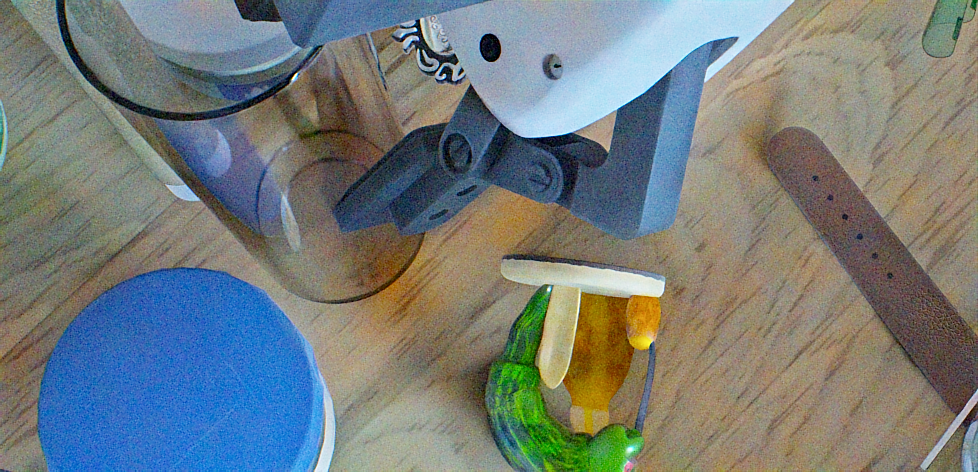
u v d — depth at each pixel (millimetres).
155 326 449
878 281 517
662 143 386
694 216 521
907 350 511
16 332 497
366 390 500
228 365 447
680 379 507
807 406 507
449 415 499
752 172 527
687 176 525
